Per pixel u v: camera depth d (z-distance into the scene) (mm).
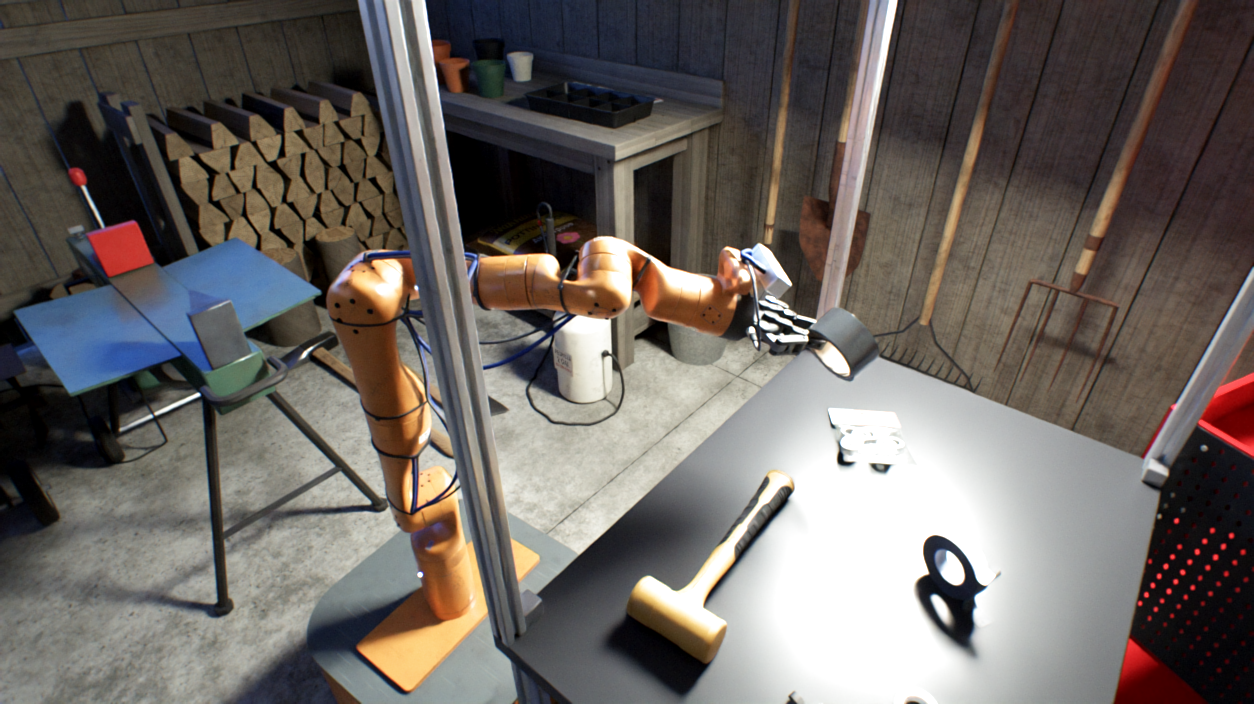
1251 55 1351
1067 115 1614
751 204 2341
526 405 2277
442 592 1210
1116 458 1035
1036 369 1932
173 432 2160
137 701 1424
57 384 2363
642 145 1982
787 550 893
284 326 2520
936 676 745
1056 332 1851
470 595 1260
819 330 898
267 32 2809
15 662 1492
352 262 860
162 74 2578
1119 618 802
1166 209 1563
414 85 438
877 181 2005
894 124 1899
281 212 2574
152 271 1692
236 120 2431
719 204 2433
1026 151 1707
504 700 1139
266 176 2483
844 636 787
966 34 1682
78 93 2399
